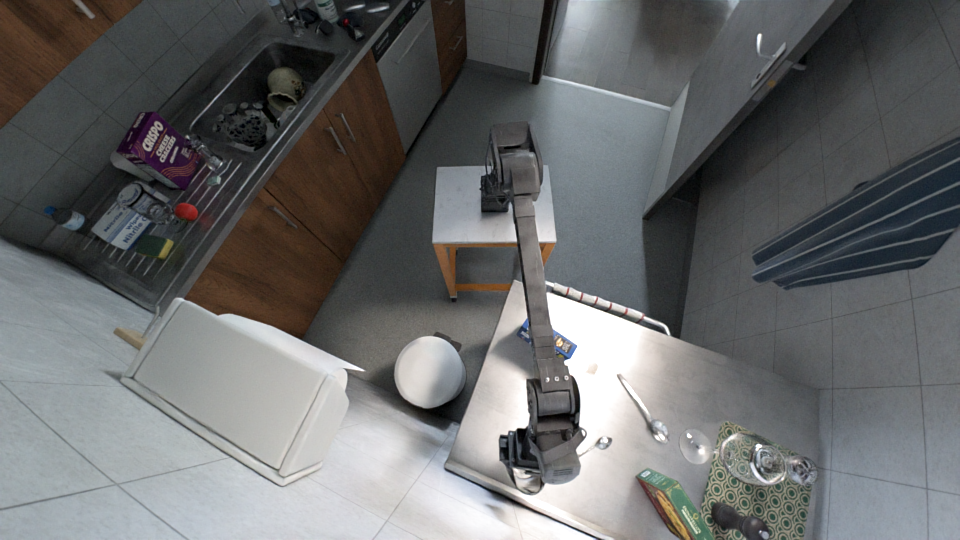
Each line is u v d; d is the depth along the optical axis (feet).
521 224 1.826
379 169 5.926
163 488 0.853
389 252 6.318
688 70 7.979
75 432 0.877
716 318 4.406
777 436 2.385
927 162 1.978
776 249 3.142
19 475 0.634
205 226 3.268
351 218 5.598
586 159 6.982
